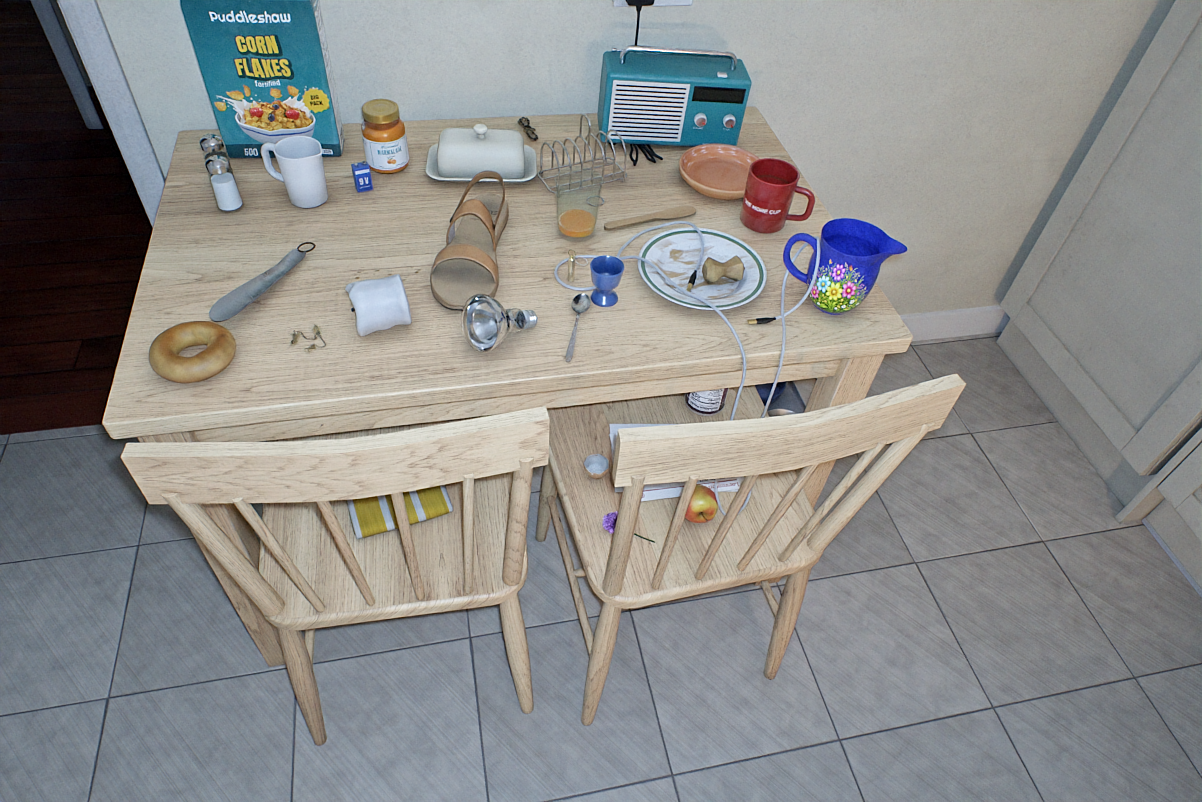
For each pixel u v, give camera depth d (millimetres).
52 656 1518
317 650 1561
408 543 989
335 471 817
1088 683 1628
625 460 857
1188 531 1801
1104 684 1632
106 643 1542
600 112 1457
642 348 1117
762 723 1526
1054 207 2043
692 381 1200
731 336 1147
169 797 1368
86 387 1971
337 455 799
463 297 1137
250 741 1439
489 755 1451
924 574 1776
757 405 1464
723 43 1524
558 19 1424
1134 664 1663
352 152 1403
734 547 1253
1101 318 1876
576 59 1486
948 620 1703
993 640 1678
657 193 1383
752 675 1589
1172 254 1679
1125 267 1796
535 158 1402
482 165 1346
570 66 1493
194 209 1260
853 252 1198
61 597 1599
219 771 1402
